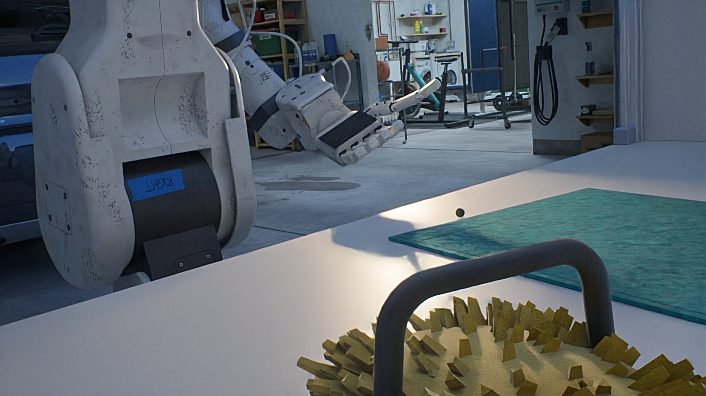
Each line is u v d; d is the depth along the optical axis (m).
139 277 0.805
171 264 0.817
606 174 0.947
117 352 0.469
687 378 0.286
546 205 0.776
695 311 0.444
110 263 0.766
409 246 0.670
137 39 0.760
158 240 0.812
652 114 1.214
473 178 5.070
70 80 0.724
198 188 0.841
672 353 0.397
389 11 12.613
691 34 1.144
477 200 0.852
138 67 0.767
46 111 0.766
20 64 2.770
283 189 5.298
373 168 5.952
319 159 6.822
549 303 0.490
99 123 0.748
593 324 0.317
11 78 2.741
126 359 0.456
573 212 0.733
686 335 0.419
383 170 5.797
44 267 3.588
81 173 0.736
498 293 0.519
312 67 7.770
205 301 0.559
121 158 0.773
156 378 0.423
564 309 0.349
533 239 0.643
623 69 1.205
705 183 0.837
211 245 0.857
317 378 0.315
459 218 0.767
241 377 0.414
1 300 3.080
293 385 0.398
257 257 0.678
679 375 0.282
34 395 0.414
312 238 0.734
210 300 0.561
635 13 1.173
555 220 0.706
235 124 0.861
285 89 1.097
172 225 0.819
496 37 8.552
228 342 0.470
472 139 7.356
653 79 1.201
